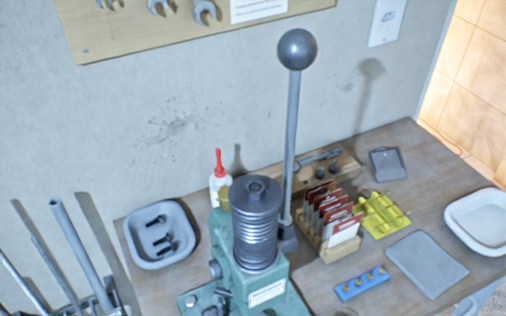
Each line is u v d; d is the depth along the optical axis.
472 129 2.142
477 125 2.106
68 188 0.765
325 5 0.749
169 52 0.683
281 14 0.719
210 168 0.900
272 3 0.697
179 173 0.868
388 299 0.726
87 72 0.642
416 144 1.016
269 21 0.731
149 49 0.664
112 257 0.941
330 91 0.916
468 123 2.153
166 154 0.819
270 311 0.694
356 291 0.731
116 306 0.986
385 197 0.888
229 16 0.677
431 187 0.914
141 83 0.696
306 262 0.780
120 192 0.828
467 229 0.828
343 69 0.891
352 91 0.949
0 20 0.545
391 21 0.851
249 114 0.851
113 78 0.668
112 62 0.650
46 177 0.729
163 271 0.768
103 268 0.951
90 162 0.750
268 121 0.889
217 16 0.667
